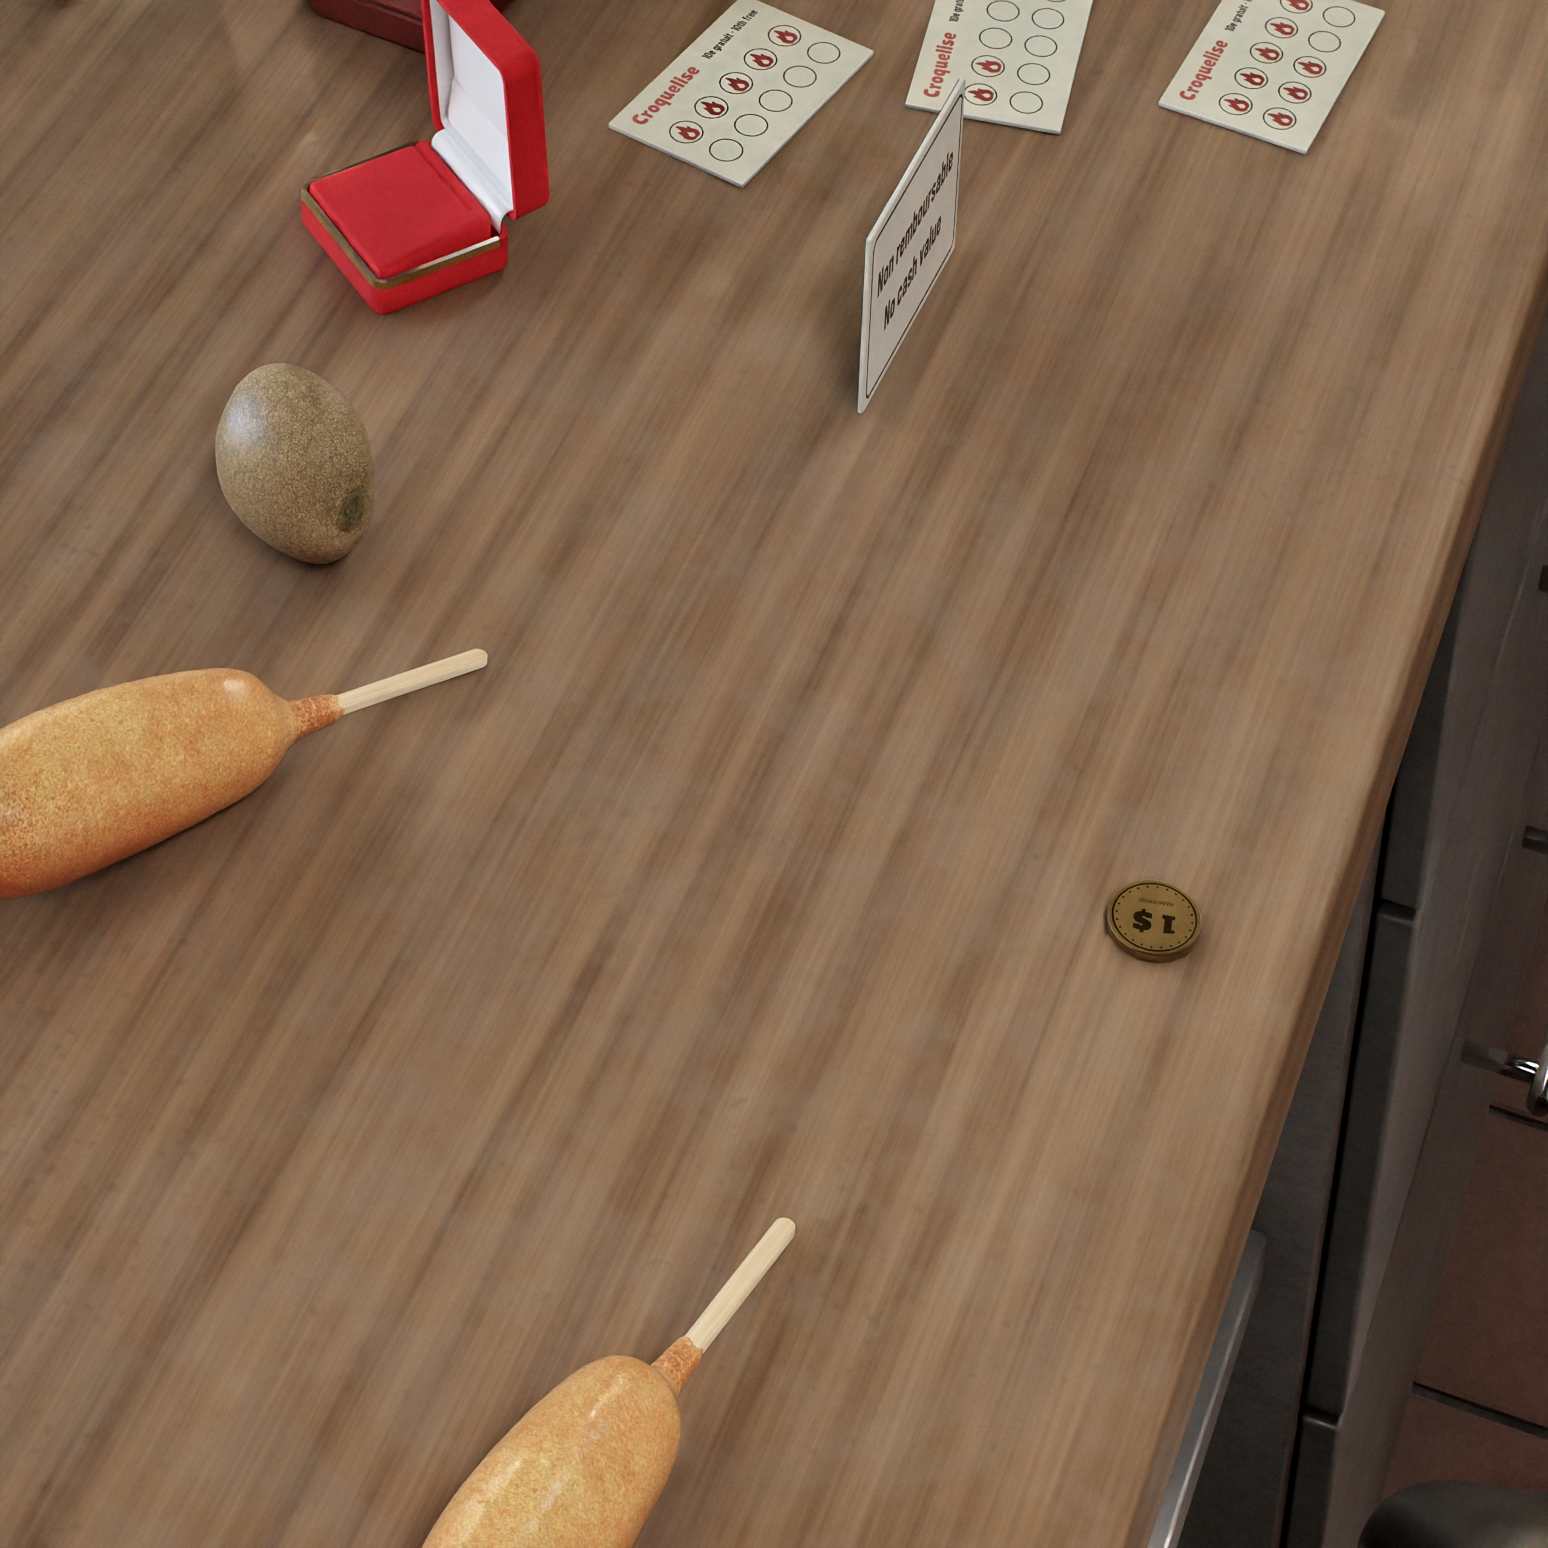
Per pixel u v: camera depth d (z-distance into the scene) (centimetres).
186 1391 100.4
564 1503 93.2
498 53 128.6
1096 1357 102.1
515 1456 94.0
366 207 131.7
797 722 117.7
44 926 111.1
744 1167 106.0
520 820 114.6
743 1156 106.3
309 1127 106.4
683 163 136.4
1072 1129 107.3
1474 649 153.6
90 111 137.3
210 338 129.0
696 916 112.2
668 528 123.5
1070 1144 107.0
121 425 125.9
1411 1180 178.9
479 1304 102.6
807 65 140.3
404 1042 108.6
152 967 110.2
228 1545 97.3
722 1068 108.4
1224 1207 105.7
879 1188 105.7
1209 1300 104.7
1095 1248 104.5
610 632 120.1
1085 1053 109.2
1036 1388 101.4
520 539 122.9
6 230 132.6
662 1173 105.8
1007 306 131.6
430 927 111.6
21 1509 97.8
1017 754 117.1
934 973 111.0
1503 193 136.9
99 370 127.7
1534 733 194.9
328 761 115.9
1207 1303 104.4
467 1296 102.7
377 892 112.4
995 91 139.6
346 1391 100.5
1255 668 120.0
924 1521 98.5
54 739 109.4
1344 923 117.2
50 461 124.6
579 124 137.7
